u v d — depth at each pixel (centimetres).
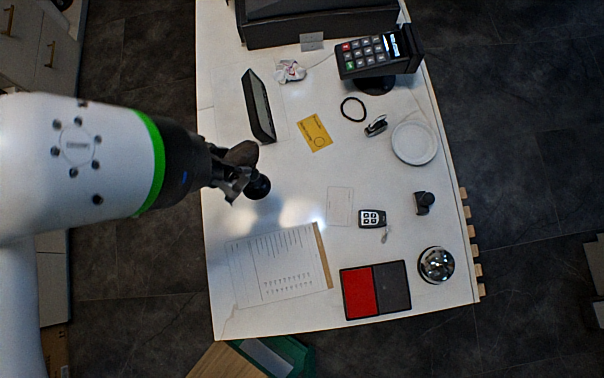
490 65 176.9
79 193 20.4
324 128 76.7
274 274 69.8
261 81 77.7
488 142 166.5
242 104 79.1
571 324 143.0
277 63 81.3
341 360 146.6
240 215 73.2
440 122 75.7
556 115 168.0
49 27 156.4
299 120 77.5
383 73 70.1
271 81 80.1
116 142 23.1
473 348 143.8
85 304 158.0
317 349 148.4
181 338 152.3
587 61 174.8
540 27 181.7
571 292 146.4
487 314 147.0
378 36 68.0
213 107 79.5
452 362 143.1
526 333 143.5
